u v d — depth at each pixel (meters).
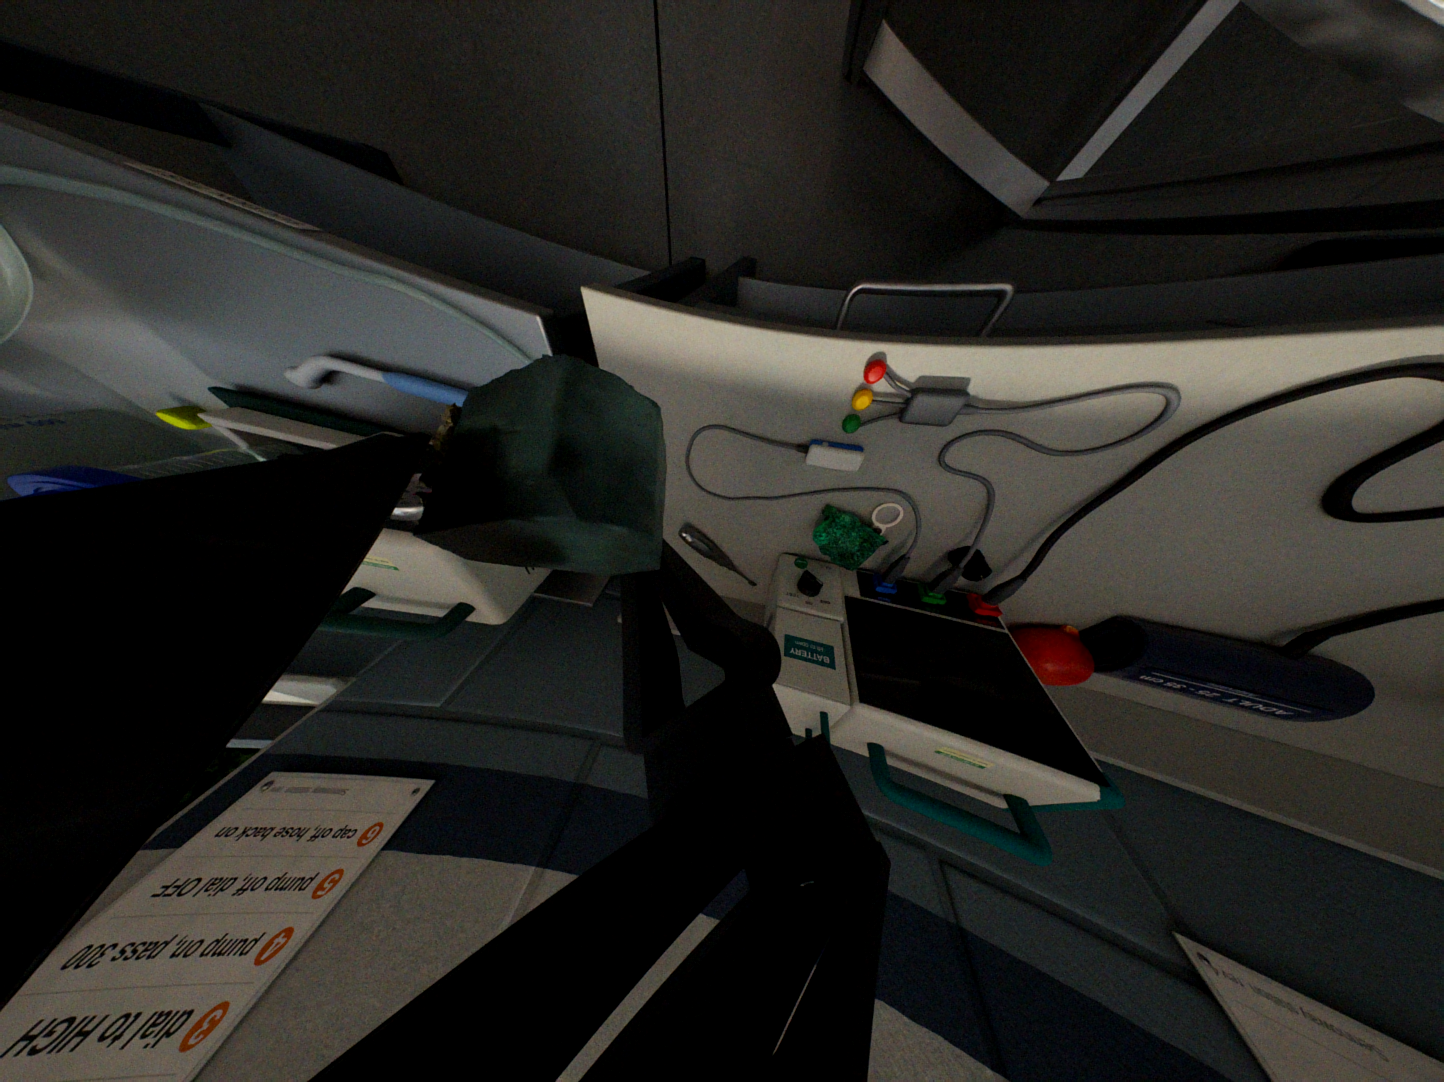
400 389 0.426
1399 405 0.310
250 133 0.808
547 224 1.013
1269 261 0.887
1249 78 0.767
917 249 0.893
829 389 0.335
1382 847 0.512
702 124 0.845
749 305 0.747
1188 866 0.485
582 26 0.824
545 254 0.781
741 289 0.733
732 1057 0.053
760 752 0.075
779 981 0.061
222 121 0.810
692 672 0.546
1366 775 0.565
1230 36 0.747
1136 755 0.530
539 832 0.413
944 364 0.309
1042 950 0.413
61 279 0.456
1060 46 0.750
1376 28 0.241
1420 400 0.308
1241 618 0.447
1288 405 0.312
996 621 0.448
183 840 0.424
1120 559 0.417
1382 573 0.392
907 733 0.351
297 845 0.411
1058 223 0.661
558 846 0.408
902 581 0.481
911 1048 0.362
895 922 0.401
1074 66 0.759
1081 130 0.793
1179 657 0.444
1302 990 0.443
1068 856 0.464
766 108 0.817
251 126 0.800
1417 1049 0.438
